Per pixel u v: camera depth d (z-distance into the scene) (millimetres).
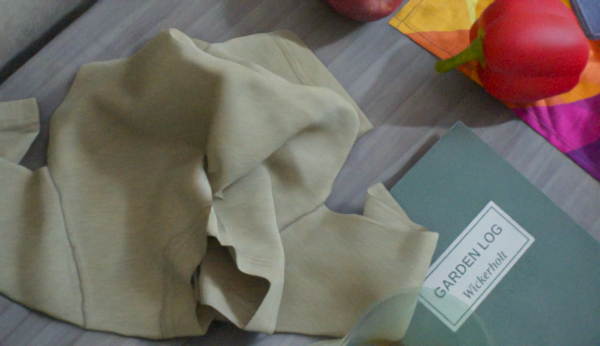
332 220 645
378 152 681
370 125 688
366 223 632
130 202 638
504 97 682
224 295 602
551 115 713
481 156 675
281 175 658
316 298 618
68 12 727
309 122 643
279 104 631
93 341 597
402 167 679
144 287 615
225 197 639
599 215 682
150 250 620
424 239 617
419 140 690
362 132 685
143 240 627
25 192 631
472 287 631
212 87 615
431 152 671
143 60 643
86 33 693
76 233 624
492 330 620
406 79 711
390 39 724
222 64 610
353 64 710
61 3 708
